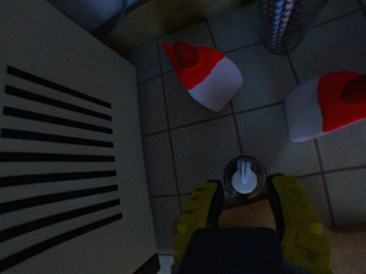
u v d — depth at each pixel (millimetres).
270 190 105
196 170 237
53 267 102
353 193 158
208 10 235
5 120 95
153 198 259
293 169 188
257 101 214
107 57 211
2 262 82
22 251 90
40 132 116
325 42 183
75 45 161
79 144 150
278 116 201
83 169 149
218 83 195
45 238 102
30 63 115
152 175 264
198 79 185
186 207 106
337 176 166
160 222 250
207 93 199
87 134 163
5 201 88
